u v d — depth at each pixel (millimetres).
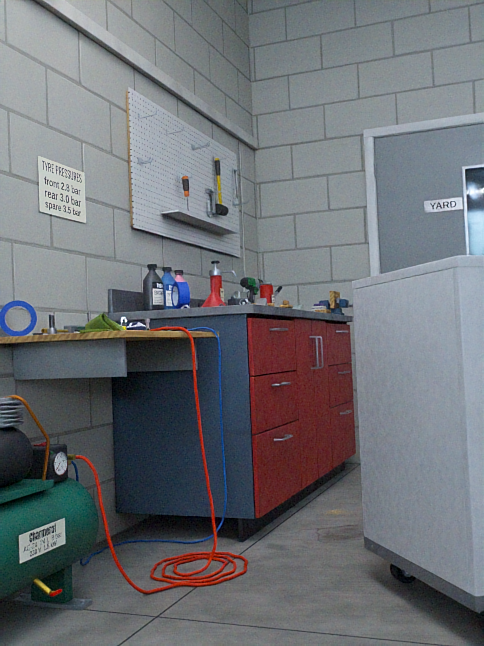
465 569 1784
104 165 3115
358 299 2327
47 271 2705
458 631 1888
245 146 4740
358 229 4638
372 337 2238
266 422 2955
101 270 3050
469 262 1786
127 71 3342
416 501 2006
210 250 4120
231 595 2236
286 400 3210
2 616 2135
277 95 4848
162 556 2695
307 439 3476
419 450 1982
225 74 4481
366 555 2600
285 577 2389
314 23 4769
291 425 3258
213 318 2909
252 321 2866
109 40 3147
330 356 3960
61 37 2869
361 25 4660
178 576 2447
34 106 2685
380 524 2223
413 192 4523
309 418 3526
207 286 4056
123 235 3232
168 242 3638
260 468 2862
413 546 2030
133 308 3238
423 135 4509
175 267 3696
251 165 4828
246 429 2850
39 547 1967
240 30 4767
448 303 1822
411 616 2004
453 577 1837
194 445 2926
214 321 2907
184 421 2944
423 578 1981
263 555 2654
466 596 1783
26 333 2424
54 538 2030
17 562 1884
